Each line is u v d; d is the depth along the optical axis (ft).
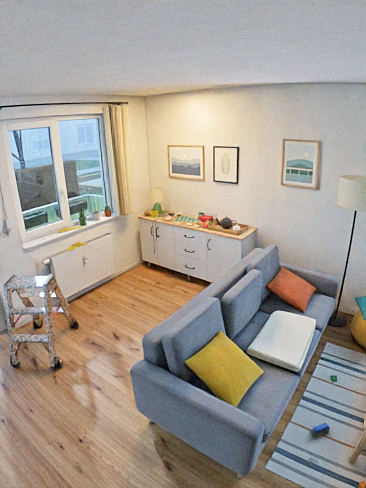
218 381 5.636
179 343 5.823
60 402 7.295
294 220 10.780
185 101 11.985
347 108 8.488
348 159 8.975
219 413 4.904
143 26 3.540
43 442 6.126
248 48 4.831
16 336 8.421
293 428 6.353
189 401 5.214
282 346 6.964
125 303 11.833
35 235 10.726
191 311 6.593
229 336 7.346
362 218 9.248
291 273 9.493
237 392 5.590
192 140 12.392
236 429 4.621
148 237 13.819
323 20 3.154
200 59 5.777
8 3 2.297
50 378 8.089
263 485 5.154
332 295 9.195
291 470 5.379
